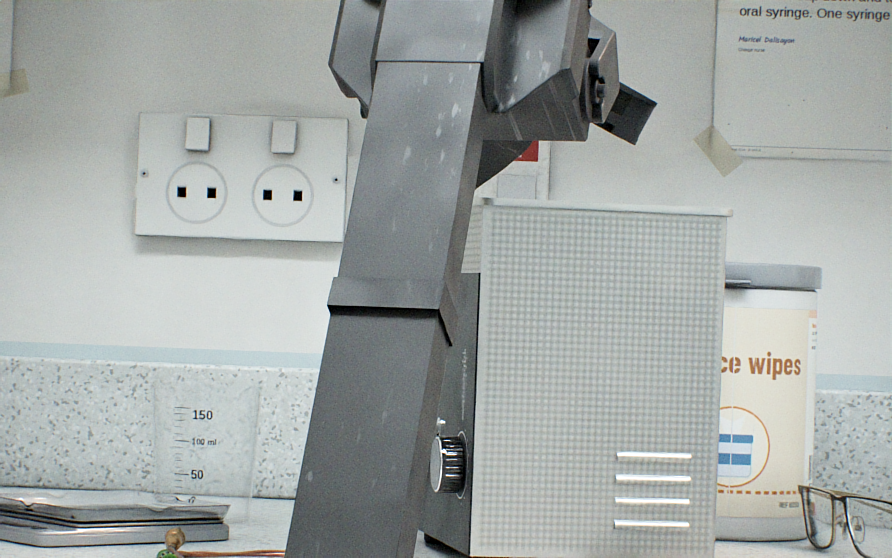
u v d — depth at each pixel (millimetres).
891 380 1764
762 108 1771
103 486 1786
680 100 1779
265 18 1806
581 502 1359
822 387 1768
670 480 1366
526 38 999
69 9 1819
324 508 904
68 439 1788
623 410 1363
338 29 1021
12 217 1822
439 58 979
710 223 1372
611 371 1362
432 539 1493
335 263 1800
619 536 1363
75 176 1818
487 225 1348
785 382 1590
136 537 1425
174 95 1812
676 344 1368
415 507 910
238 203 1794
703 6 1778
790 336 1592
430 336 926
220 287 1808
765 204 1773
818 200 1770
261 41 1806
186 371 1781
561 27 997
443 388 1431
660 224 1366
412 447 907
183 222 1798
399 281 937
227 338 1807
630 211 1359
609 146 1783
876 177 1766
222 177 1795
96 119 1817
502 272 1350
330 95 1801
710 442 1372
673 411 1368
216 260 1808
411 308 933
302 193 1790
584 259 1359
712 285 1372
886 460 1736
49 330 1819
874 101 1765
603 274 1361
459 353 1390
